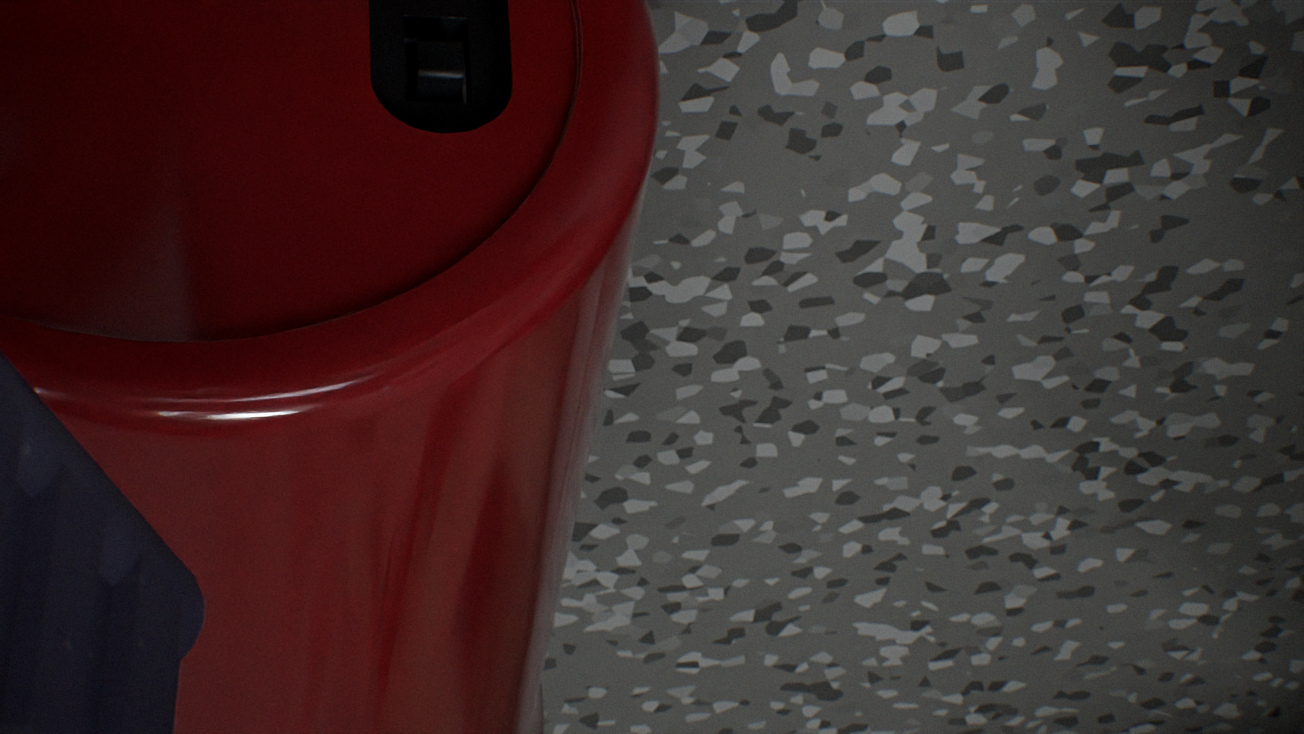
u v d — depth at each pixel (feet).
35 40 0.646
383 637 0.684
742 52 0.837
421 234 0.630
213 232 0.623
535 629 0.764
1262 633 1.117
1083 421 0.996
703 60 0.838
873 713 1.148
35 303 0.606
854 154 0.876
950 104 0.860
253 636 0.660
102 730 0.275
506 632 0.736
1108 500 1.036
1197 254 0.925
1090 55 0.847
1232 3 0.833
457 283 0.621
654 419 0.979
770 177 0.882
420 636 0.694
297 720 0.695
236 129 0.639
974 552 1.058
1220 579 1.084
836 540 1.046
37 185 0.623
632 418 0.977
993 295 0.936
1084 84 0.857
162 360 0.599
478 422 0.637
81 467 0.280
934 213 0.900
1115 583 1.081
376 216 0.631
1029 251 0.919
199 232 0.622
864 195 0.891
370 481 0.629
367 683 0.696
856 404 0.979
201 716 0.682
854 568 1.061
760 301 0.931
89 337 0.600
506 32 0.676
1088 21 0.835
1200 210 0.908
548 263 0.628
